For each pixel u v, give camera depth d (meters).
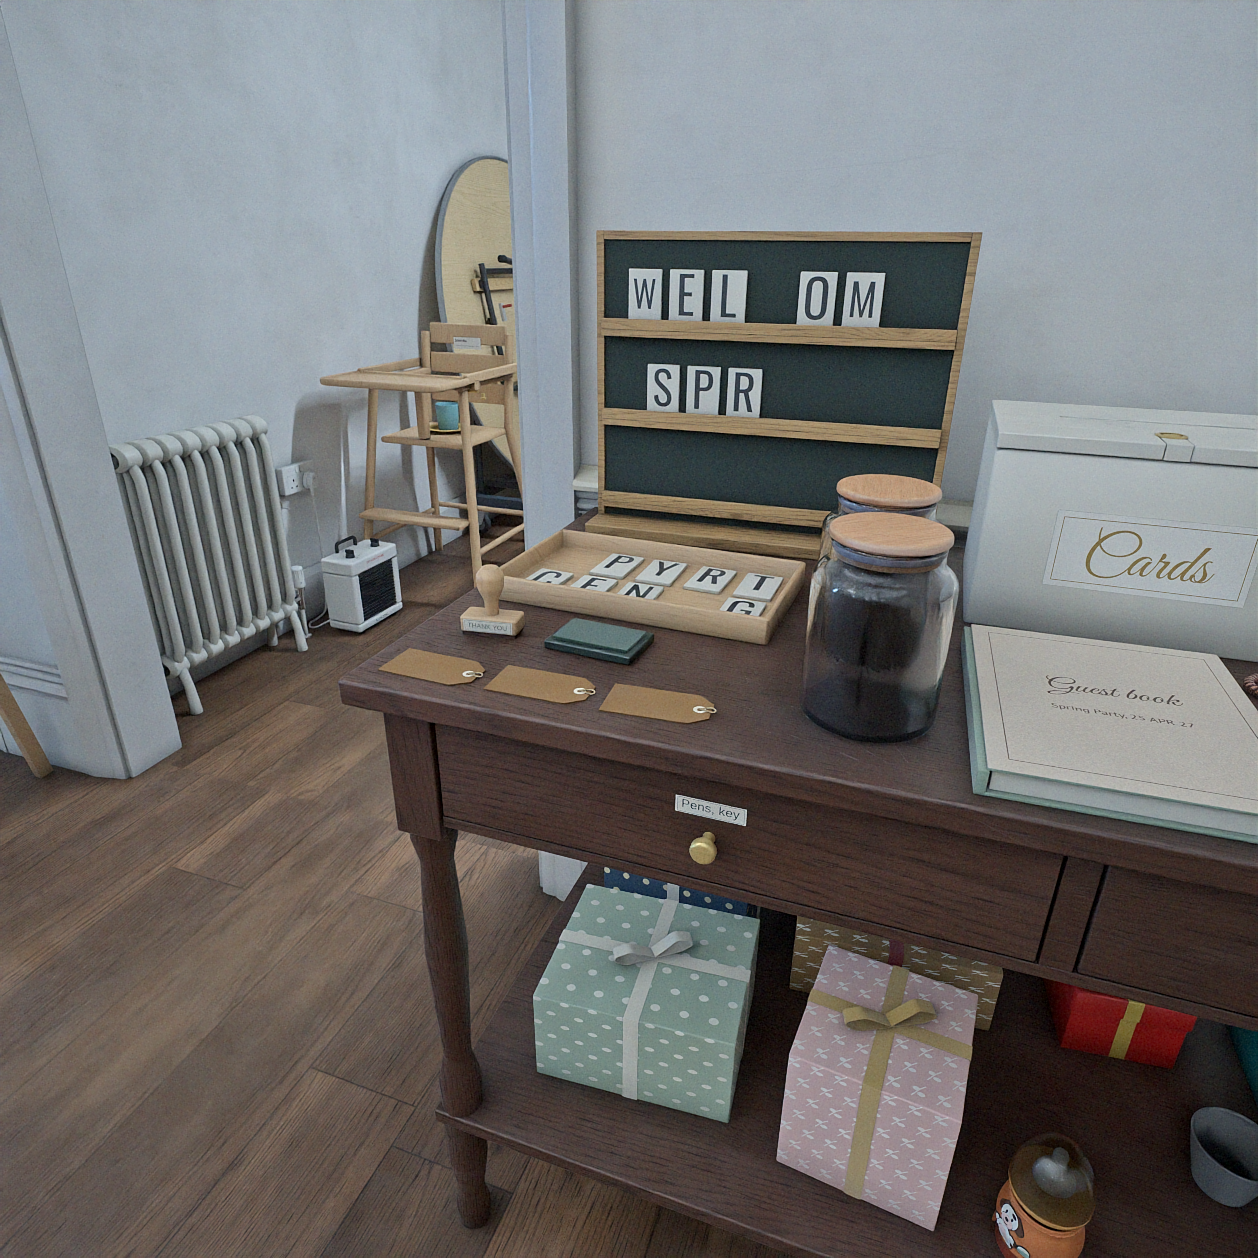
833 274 0.950
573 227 1.130
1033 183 0.952
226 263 2.322
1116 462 0.761
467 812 0.781
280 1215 1.085
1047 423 0.827
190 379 2.267
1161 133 0.897
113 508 1.824
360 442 2.978
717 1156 0.939
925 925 0.657
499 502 3.552
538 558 0.994
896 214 1.009
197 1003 1.388
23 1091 1.240
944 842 0.624
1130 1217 0.884
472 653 0.785
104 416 2.049
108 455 1.794
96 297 1.986
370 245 2.873
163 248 2.132
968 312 0.926
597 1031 0.973
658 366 1.051
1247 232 0.904
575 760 0.714
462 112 3.263
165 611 2.132
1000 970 1.060
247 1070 1.276
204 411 2.326
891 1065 0.854
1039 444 0.777
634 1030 0.954
